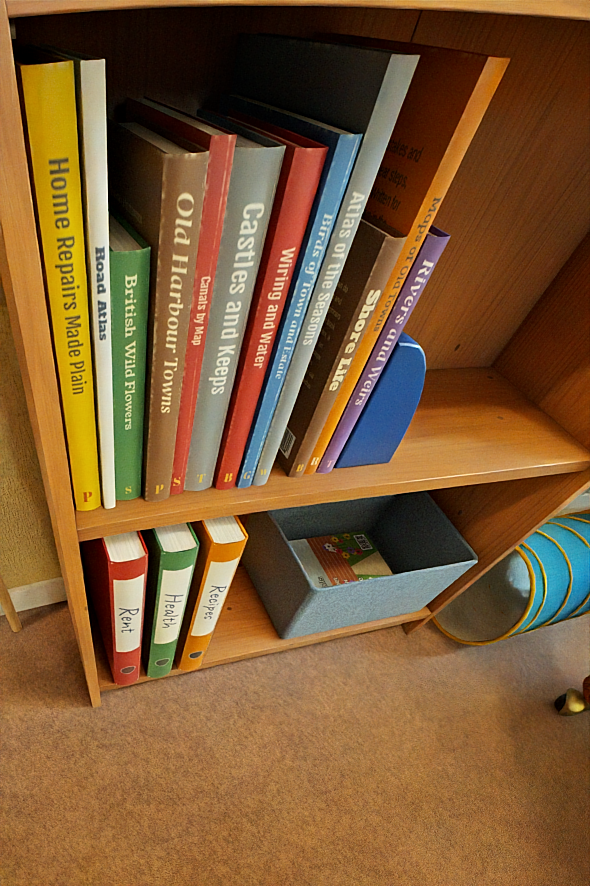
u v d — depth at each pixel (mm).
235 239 208
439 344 471
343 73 170
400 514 730
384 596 645
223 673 802
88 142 158
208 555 436
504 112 278
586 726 735
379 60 153
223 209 193
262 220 201
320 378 314
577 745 720
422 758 722
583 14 132
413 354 299
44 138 155
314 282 232
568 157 310
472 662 800
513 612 833
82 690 795
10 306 268
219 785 717
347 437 369
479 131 287
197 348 263
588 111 282
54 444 273
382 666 801
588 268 379
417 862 650
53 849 682
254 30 225
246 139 195
